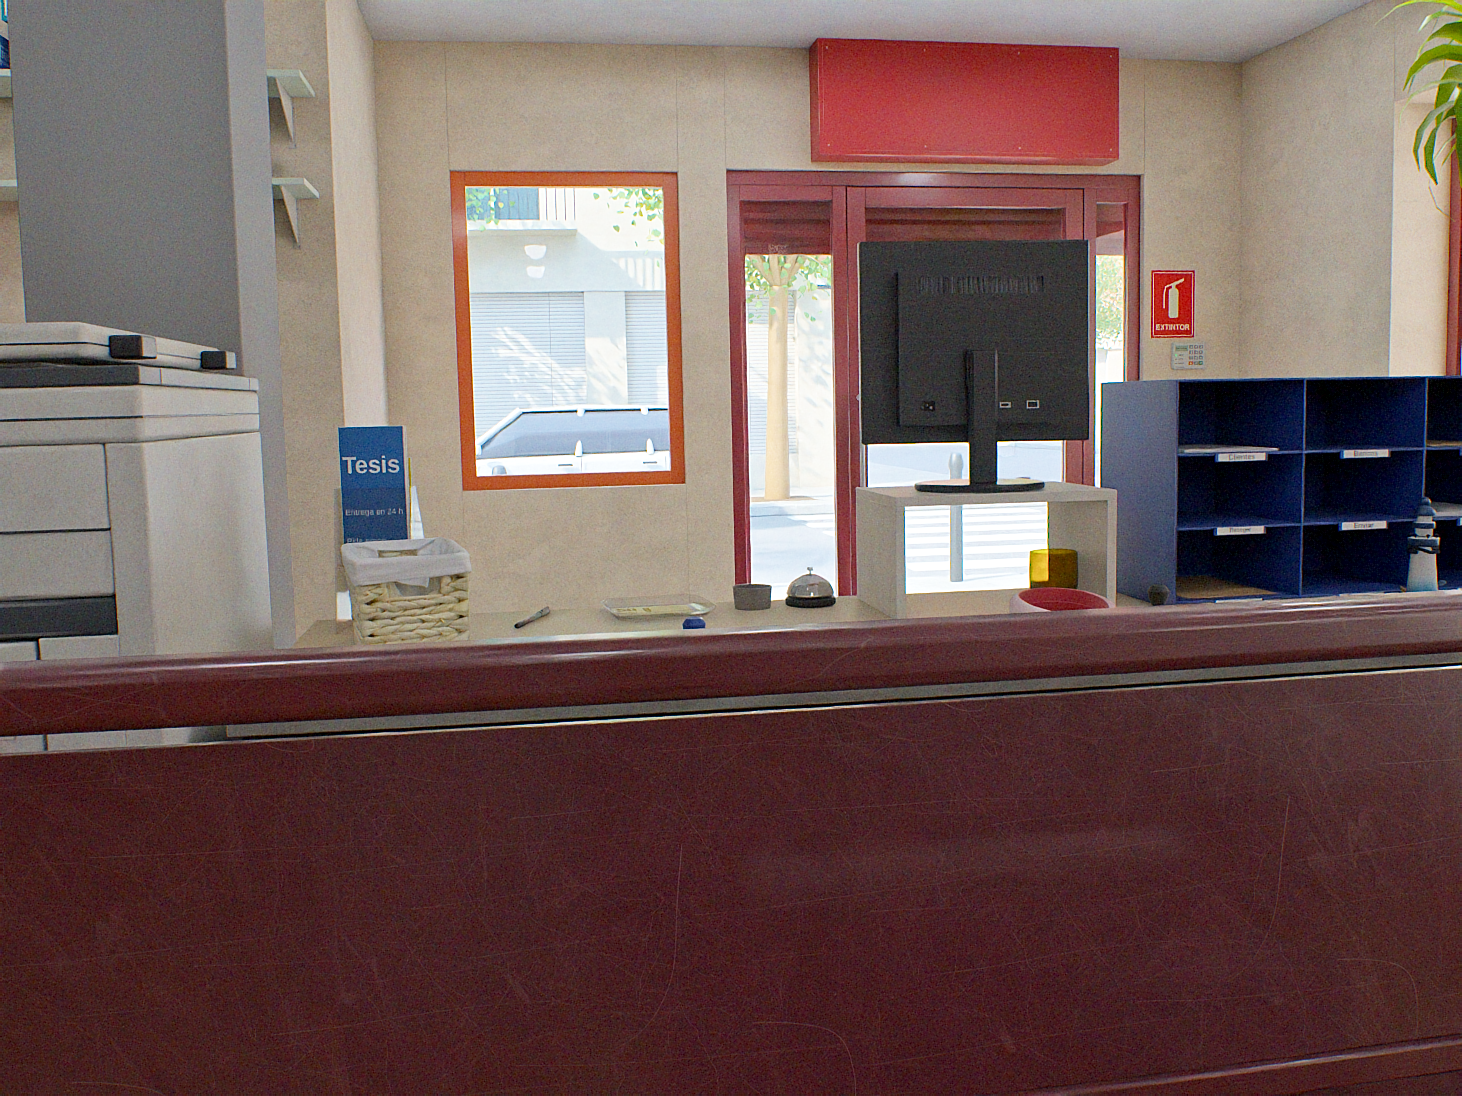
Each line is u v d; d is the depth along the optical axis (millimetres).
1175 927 845
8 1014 729
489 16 4799
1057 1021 838
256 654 729
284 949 751
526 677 742
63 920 729
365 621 1700
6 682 697
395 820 754
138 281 1947
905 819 806
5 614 1309
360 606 1695
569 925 778
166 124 1930
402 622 1722
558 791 768
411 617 1723
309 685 723
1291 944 861
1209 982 854
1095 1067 846
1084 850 829
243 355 1986
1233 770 840
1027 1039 836
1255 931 856
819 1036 812
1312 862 857
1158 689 826
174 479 1425
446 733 754
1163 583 2033
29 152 1902
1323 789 853
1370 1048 878
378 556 1905
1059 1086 843
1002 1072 835
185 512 1467
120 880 732
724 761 783
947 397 2039
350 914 755
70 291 1932
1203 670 1645
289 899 749
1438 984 884
